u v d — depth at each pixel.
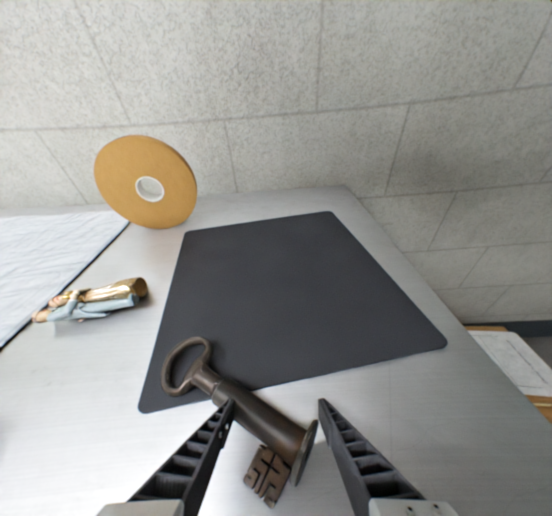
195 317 0.249
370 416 0.168
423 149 0.523
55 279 0.321
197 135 0.487
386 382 0.186
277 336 0.223
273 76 0.427
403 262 0.305
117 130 0.476
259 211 0.461
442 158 0.538
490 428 0.159
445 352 0.203
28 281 0.320
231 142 0.498
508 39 0.413
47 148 0.497
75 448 0.166
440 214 0.640
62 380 0.207
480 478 0.141
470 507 0.133
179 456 0.099
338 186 0.545
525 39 0.415
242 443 0.160
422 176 0.565
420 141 0.511
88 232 0.428
